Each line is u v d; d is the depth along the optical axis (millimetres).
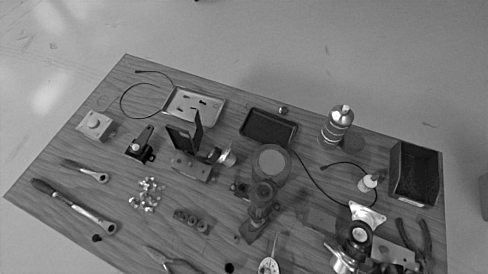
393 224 760
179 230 792
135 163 929
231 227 787
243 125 968
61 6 2999
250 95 1064
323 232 733
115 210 840
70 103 2164
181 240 776
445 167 1643
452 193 1553
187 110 1042
